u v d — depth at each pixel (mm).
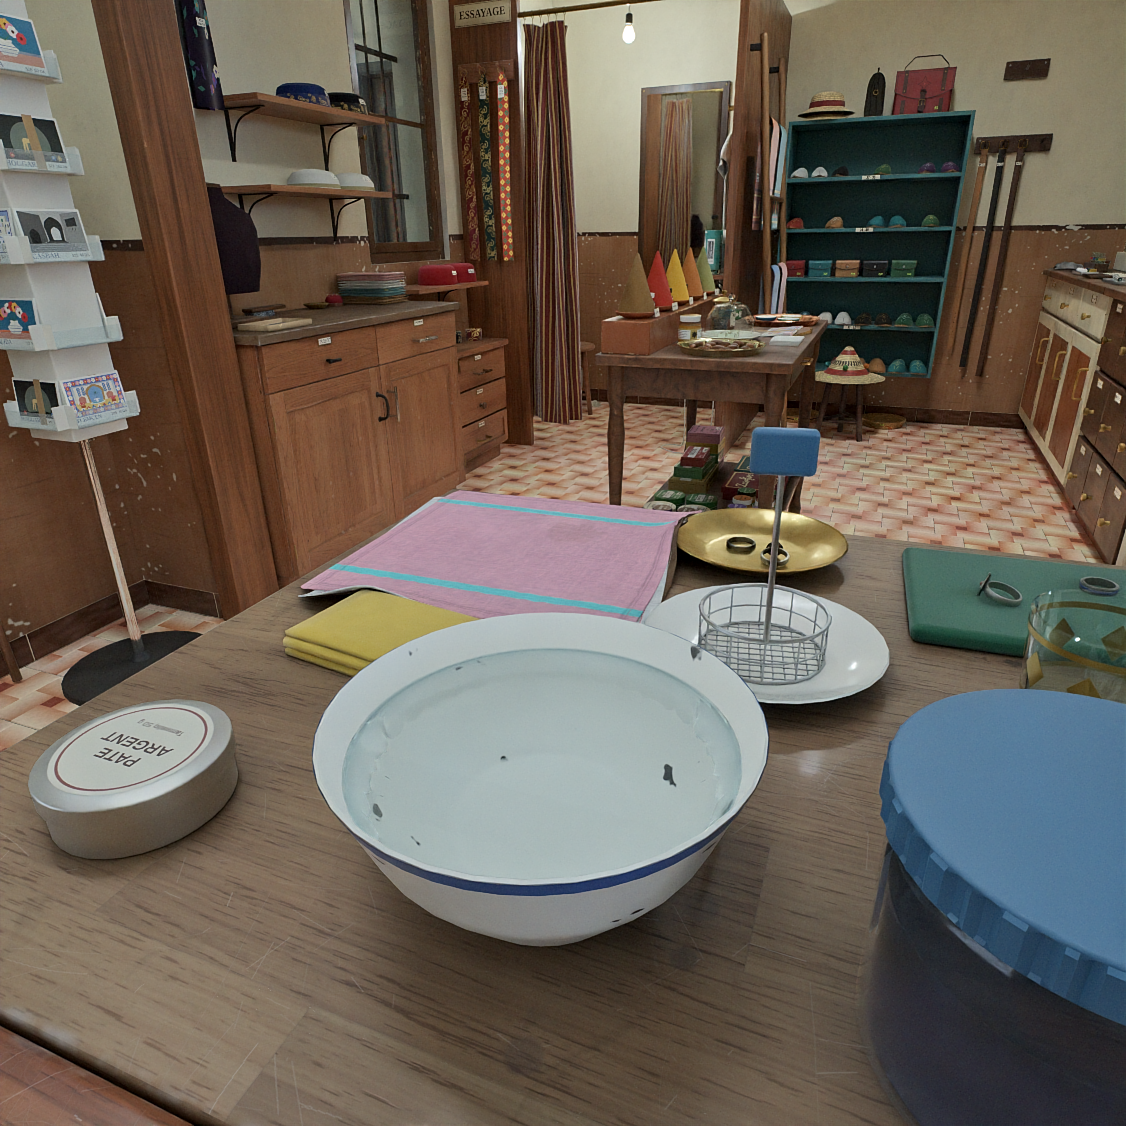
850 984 243
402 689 301
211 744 319
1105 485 2670
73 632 2322
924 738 210
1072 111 3964
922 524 3145
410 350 2957
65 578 2278
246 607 2414
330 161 3078
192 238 2047
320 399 2517
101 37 1820
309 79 2914
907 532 3069
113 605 2436
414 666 307
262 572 2458
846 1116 207
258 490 2394
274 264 2875
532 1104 211
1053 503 3358
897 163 4319
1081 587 476
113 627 2414
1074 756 202
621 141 4821
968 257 4367
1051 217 4159
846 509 3327
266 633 465
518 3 3583
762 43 3331
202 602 2460
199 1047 228
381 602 466
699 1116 208
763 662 391
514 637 328
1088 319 3222
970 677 408
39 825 315
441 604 486
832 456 4102
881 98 4034
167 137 1939
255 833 309
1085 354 3175
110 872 291
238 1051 226
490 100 3771
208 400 2168
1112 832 177
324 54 2968
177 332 2070
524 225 3945
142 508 2403
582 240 5139
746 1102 211
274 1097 214
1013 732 212
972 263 4370
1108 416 2750
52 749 318
